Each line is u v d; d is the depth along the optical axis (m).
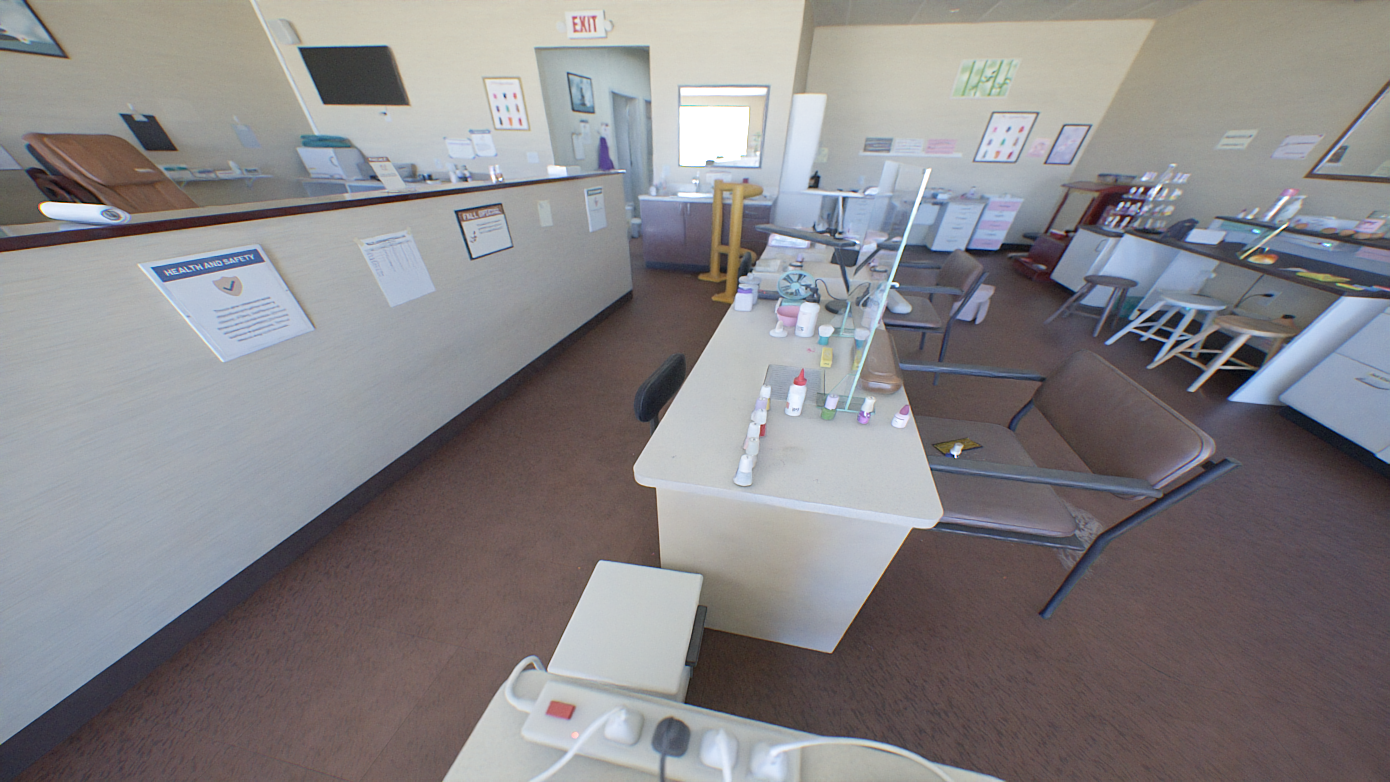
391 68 4.213
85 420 0.895
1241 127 3.156
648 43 3.744
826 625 1.040
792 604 1.006
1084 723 1.009
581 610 0.867
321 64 4.316
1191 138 3.573
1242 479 1.781
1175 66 3.899
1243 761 0.951
